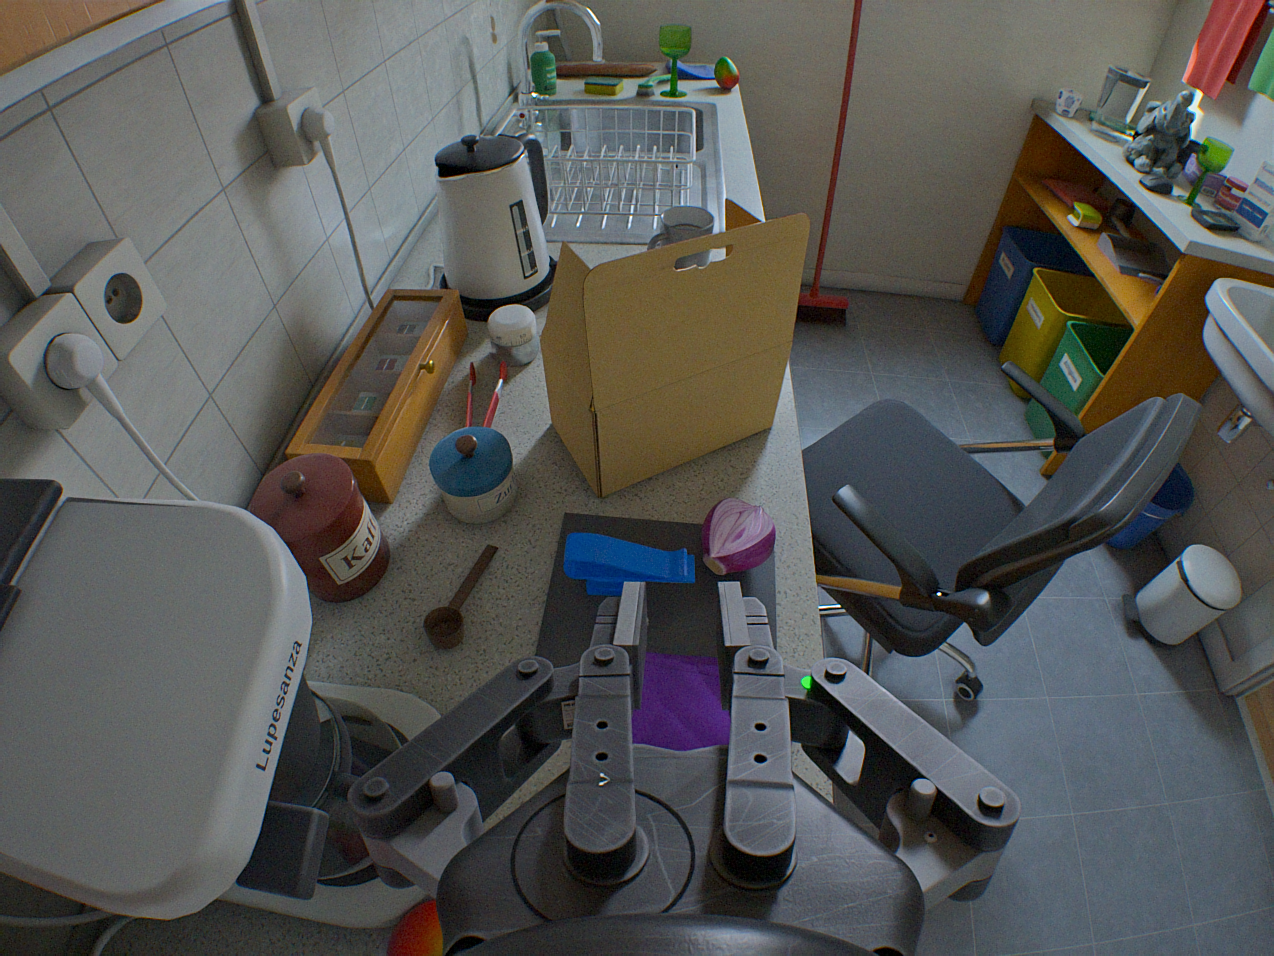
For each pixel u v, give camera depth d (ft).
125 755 0.640
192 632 0.755
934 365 7.104
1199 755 4.015
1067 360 5.640
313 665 1.754
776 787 0.329
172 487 1.666
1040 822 3.866
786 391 2.486
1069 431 3.384
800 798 0.349
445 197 2.420
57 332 1.089
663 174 3.841
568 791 0.332
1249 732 4.061
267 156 1.934
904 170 6.721
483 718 0.427
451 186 2.339
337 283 2.561
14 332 1.019
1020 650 4.772
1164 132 4.231
